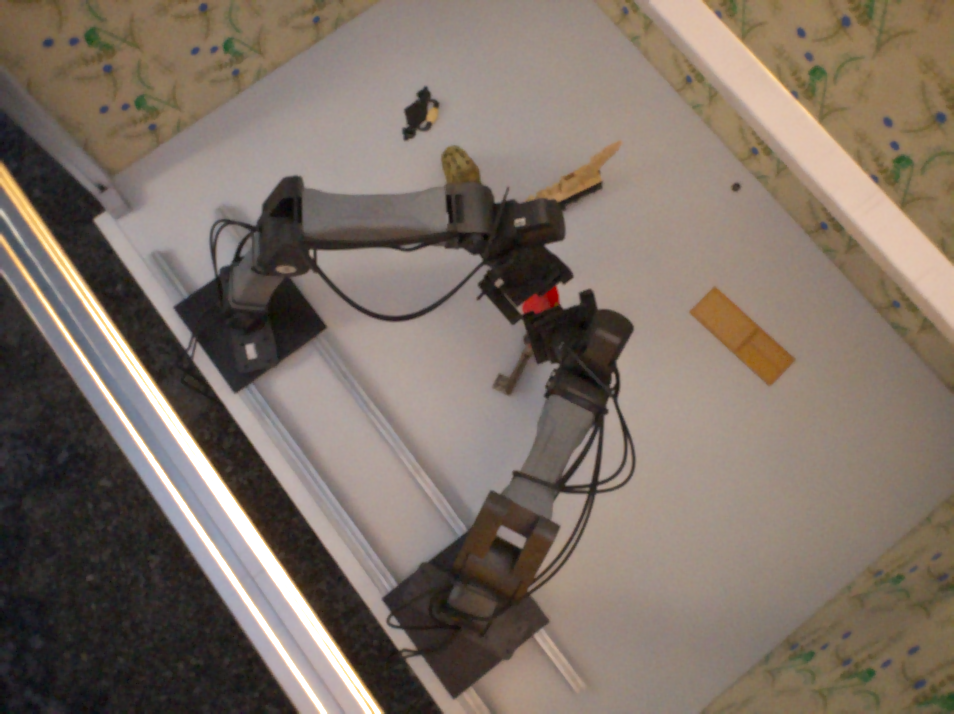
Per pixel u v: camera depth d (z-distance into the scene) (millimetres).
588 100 1538
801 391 1413
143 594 2055
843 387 1415
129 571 2068
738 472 1382
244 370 1384
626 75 1550
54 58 1204
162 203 1491
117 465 2128
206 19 1334
